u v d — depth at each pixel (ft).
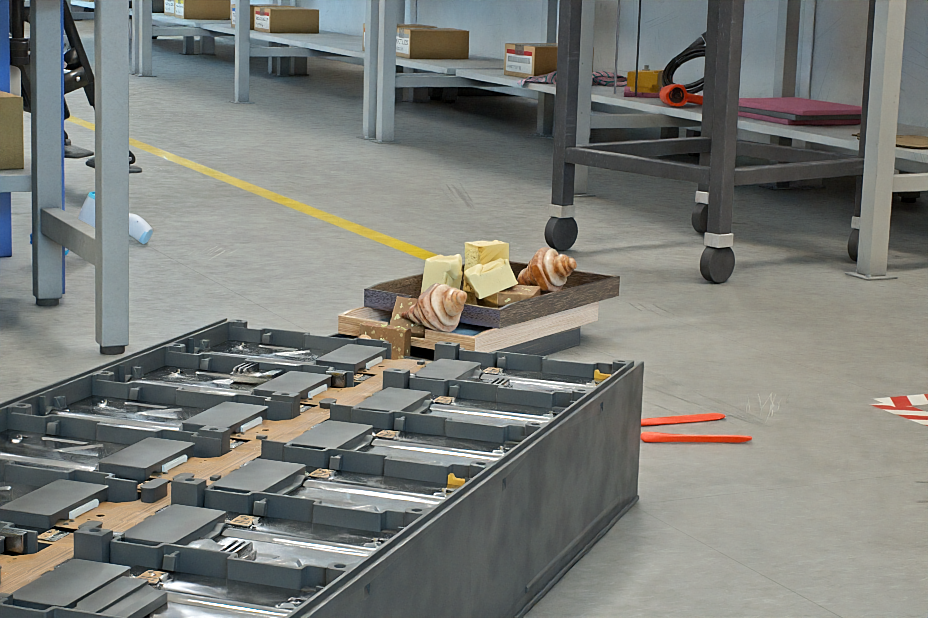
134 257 11.994
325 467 5.828
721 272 11.737
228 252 12.285
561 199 12.650
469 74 18.815
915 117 14.997
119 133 9.113
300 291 11.062
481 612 5.548
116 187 9.154
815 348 9.970
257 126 19.901
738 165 17.855
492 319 9.179
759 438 8.141
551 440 6.057
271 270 11.699
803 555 6.614
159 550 4.869
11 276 11.235
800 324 10.578
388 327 9.168
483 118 21.509
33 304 10.449
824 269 12.369
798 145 16.358
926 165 14.967
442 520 5.155
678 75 18.001
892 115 11.929
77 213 13.694
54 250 10.358
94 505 5.339
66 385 6.464
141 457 5.717
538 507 5.991
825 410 8.662
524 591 5.933
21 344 9.468
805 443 8.084
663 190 15.940
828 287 11.733
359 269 11.830
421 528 5.025
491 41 21.380
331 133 19.463
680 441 8.030
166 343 7.179
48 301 10.405
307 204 14.494
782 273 12.171
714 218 11.669
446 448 6.034
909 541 6.806
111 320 9.263
